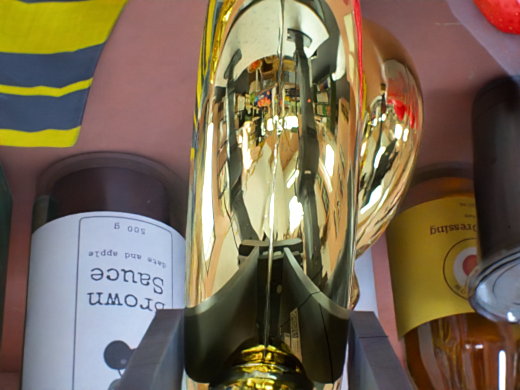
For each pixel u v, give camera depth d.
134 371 0.145
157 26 0.430
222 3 0.186
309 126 0.171
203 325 0.177
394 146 0.367
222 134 0.173
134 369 0.146
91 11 0.405
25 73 0.420
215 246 0.172
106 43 0.437
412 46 0.447
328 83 0.175
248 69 0.175
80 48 0.423
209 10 0.190
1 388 0.715
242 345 0.175
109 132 0.490
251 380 0.172
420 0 0.423
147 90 0.465
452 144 0.509
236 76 0.175
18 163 0.508
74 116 0.447
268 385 0.171
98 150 0.501
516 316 0.458
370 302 0.485
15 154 0.501
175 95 0.469
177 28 0.431
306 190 0.170
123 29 0.430
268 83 0.173
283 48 0.176
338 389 0.188
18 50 0.408
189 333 0.181
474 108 0.473
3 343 0.678
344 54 0.179
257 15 0.180
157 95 0.468
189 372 0.186
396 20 0.432
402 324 0.497
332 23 0.181
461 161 0.522
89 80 0.441
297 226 0.170
